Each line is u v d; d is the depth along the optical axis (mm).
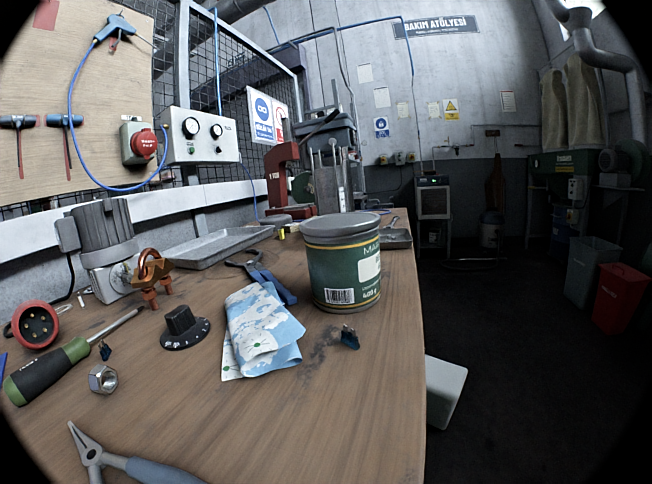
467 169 2421
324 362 161
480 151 2294
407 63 2296
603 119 904
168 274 305
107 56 366
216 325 224
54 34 204
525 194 2187
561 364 696
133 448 77
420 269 2258
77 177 365
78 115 330
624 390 354
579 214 1184
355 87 2631
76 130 343
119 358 159
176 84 656
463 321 1312
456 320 1342
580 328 835
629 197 887
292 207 913
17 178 221
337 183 427
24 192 241
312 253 224
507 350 949
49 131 276
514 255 2118
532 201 2166
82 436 65
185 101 691
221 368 159
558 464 308
